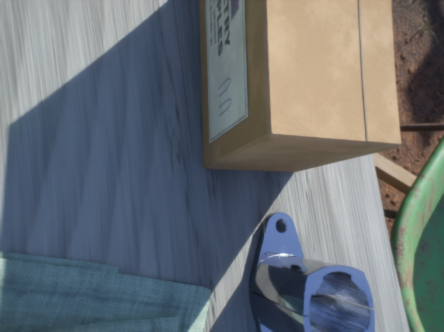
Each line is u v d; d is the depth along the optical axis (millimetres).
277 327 142
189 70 169
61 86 143
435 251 800
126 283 140
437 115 1464
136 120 154
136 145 152
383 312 199
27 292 126
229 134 131
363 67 122
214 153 147
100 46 152
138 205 148
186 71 168
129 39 158
